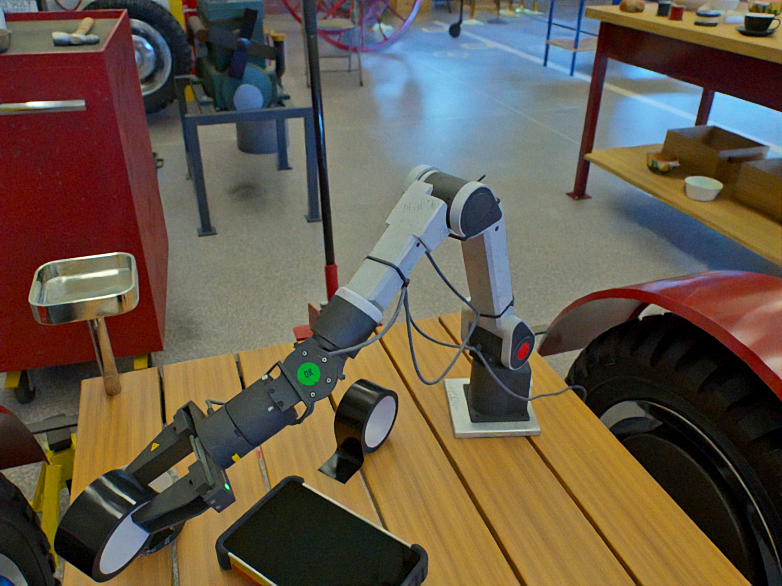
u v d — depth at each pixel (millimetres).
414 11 6419
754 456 849
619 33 2767
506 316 904
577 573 777
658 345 1000
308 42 1801
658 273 2560
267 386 663
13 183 1514
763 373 791
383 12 8996
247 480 900
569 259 2658
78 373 1986
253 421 666
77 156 1521
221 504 630
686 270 2583
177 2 4106
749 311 883
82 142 1509
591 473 915
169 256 2657
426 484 896
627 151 3156
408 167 3593
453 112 4576
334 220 2975
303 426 994
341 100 4842
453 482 899
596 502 870
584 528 834
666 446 1031
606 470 920
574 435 981
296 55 6317
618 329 1114
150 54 4011
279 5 8731
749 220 2459
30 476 1626
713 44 2238
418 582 737
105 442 962
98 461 929
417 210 717
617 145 3956
